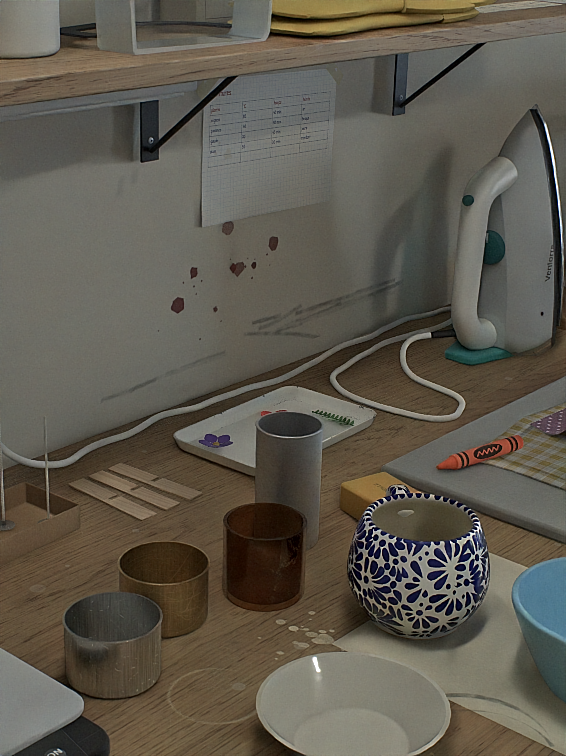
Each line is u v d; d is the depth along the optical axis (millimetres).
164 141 1276
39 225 1232
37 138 1205
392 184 1632
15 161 1193
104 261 1305
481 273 1567
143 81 993
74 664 912
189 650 973
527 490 1213
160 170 1331
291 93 1449
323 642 987
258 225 1464
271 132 1440
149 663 916
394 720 895
